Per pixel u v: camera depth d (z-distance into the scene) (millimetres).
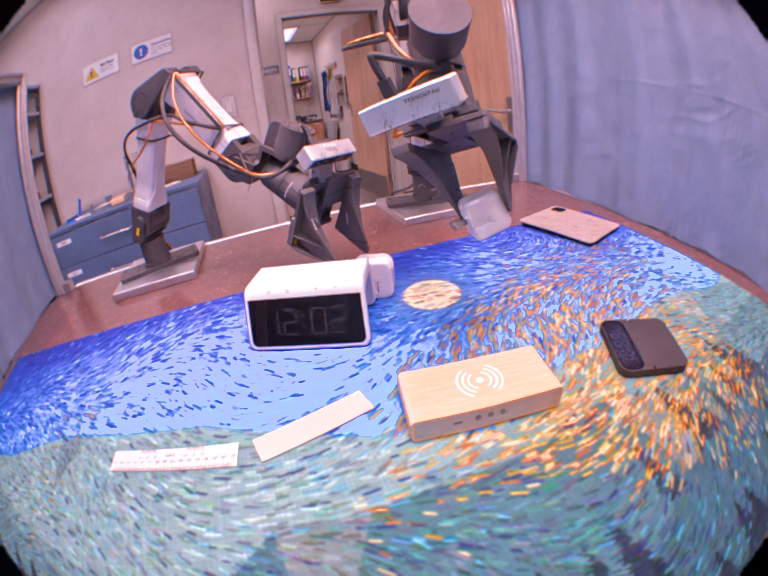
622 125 694
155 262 735
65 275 1311
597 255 607
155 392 412
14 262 572
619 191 773
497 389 331
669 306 441
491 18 1209
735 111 378
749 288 433
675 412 285
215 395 404
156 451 324
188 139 1708
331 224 901
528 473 275
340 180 553
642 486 230
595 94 742
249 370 441
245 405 387
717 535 144
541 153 1024
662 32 465
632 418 297
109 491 270
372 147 4025
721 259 529
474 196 388
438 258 662
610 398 327
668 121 570
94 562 187
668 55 486
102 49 1267
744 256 473
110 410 381
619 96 669
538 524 231
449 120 314
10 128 496
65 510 231
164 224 732
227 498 279
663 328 385
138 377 440
